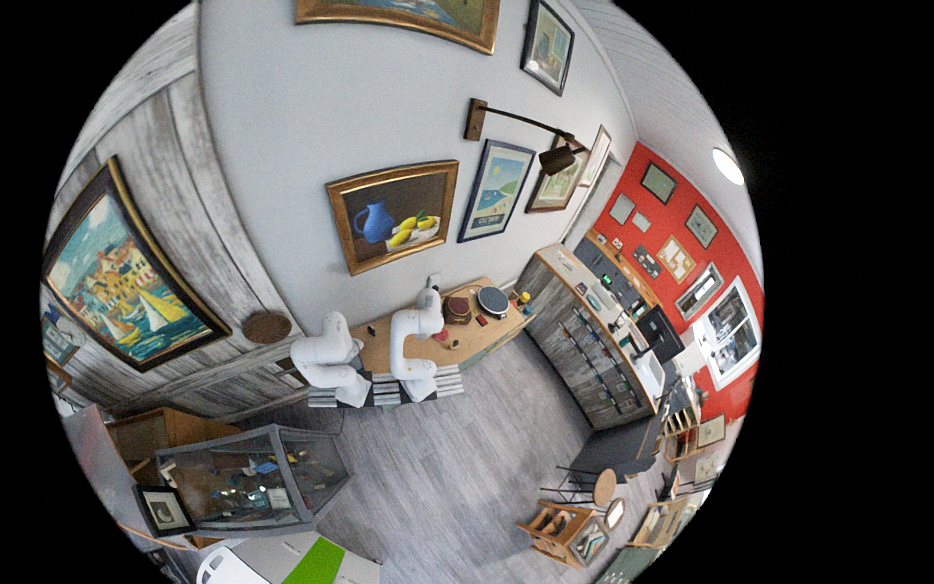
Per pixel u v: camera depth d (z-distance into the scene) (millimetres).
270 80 229
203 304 481
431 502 1144
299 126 357
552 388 1770
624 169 1448
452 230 944
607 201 1936
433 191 698
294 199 503
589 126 686
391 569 707
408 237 827
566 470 1191
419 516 1062
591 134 751
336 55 245
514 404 1683
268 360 881
